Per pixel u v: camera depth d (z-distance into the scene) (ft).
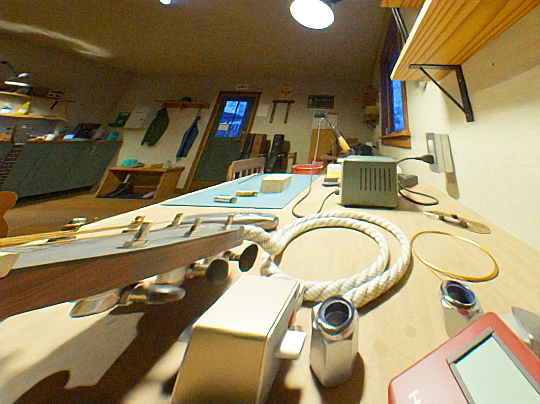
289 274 0.579
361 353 0.369
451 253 0.717
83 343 0.372
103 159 10.662
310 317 0.441
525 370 0.253
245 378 0.292
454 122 1.534
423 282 0.563
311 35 7.913
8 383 0.309
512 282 0.574
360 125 11.939
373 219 0.958
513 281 0.578
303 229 0.840
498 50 1.062
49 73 9.742
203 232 0.503
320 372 0.325
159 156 11.106
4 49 8.499
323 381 0.316
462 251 0.733
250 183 1.699
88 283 0.269
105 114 11.926
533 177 0.828
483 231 0.899
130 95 12.771
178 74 13.412
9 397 0.293
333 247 0.733
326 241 0.776
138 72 13.242
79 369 0.331
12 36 8.684
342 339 0.342
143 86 13.064
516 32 0.941
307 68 11.563
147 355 0.355
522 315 0.408
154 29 7.819
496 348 0.286
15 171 7.939
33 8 6.721
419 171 2.385
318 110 12.350
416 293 0.521
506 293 0.530
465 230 0.914
